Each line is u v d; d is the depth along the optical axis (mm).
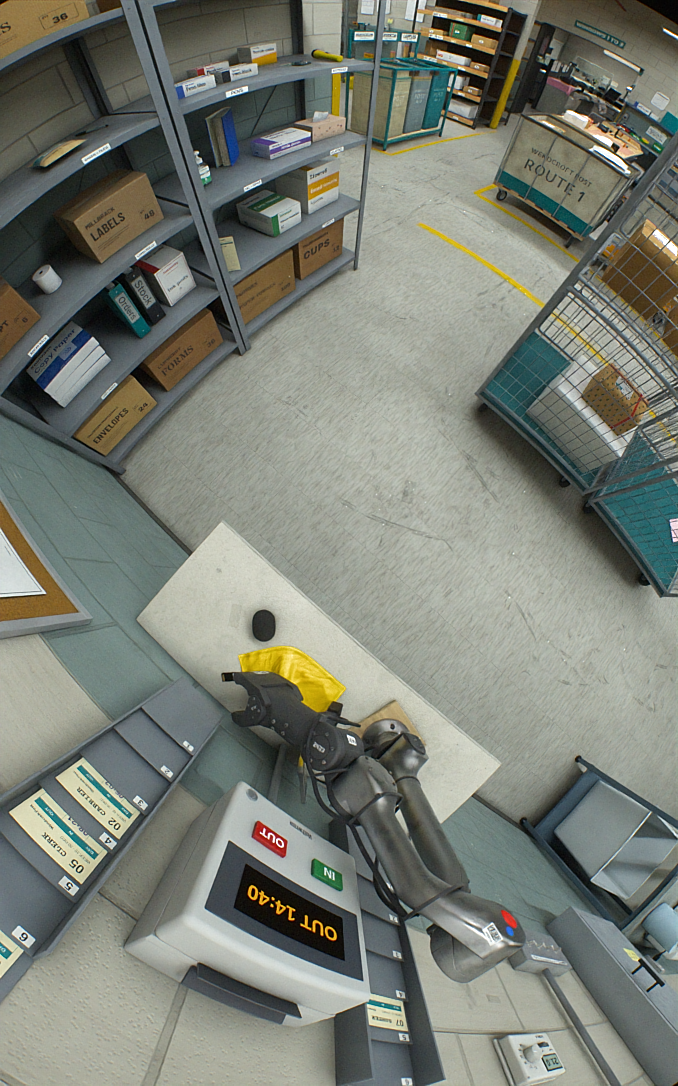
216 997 118
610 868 1112
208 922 148
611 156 949
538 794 1488
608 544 1612
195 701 508
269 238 1231
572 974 297
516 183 1583
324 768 380
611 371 1062
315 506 1625
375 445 1652
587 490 1420
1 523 469
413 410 1670
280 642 657
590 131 1090
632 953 298
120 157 636
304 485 1633
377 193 1852
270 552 1605
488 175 1924
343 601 1586
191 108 429
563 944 406
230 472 1639
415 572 1598
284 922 182
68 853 175
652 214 1021
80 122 403
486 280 1765
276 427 1660
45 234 709
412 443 1653
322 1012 129
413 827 355
